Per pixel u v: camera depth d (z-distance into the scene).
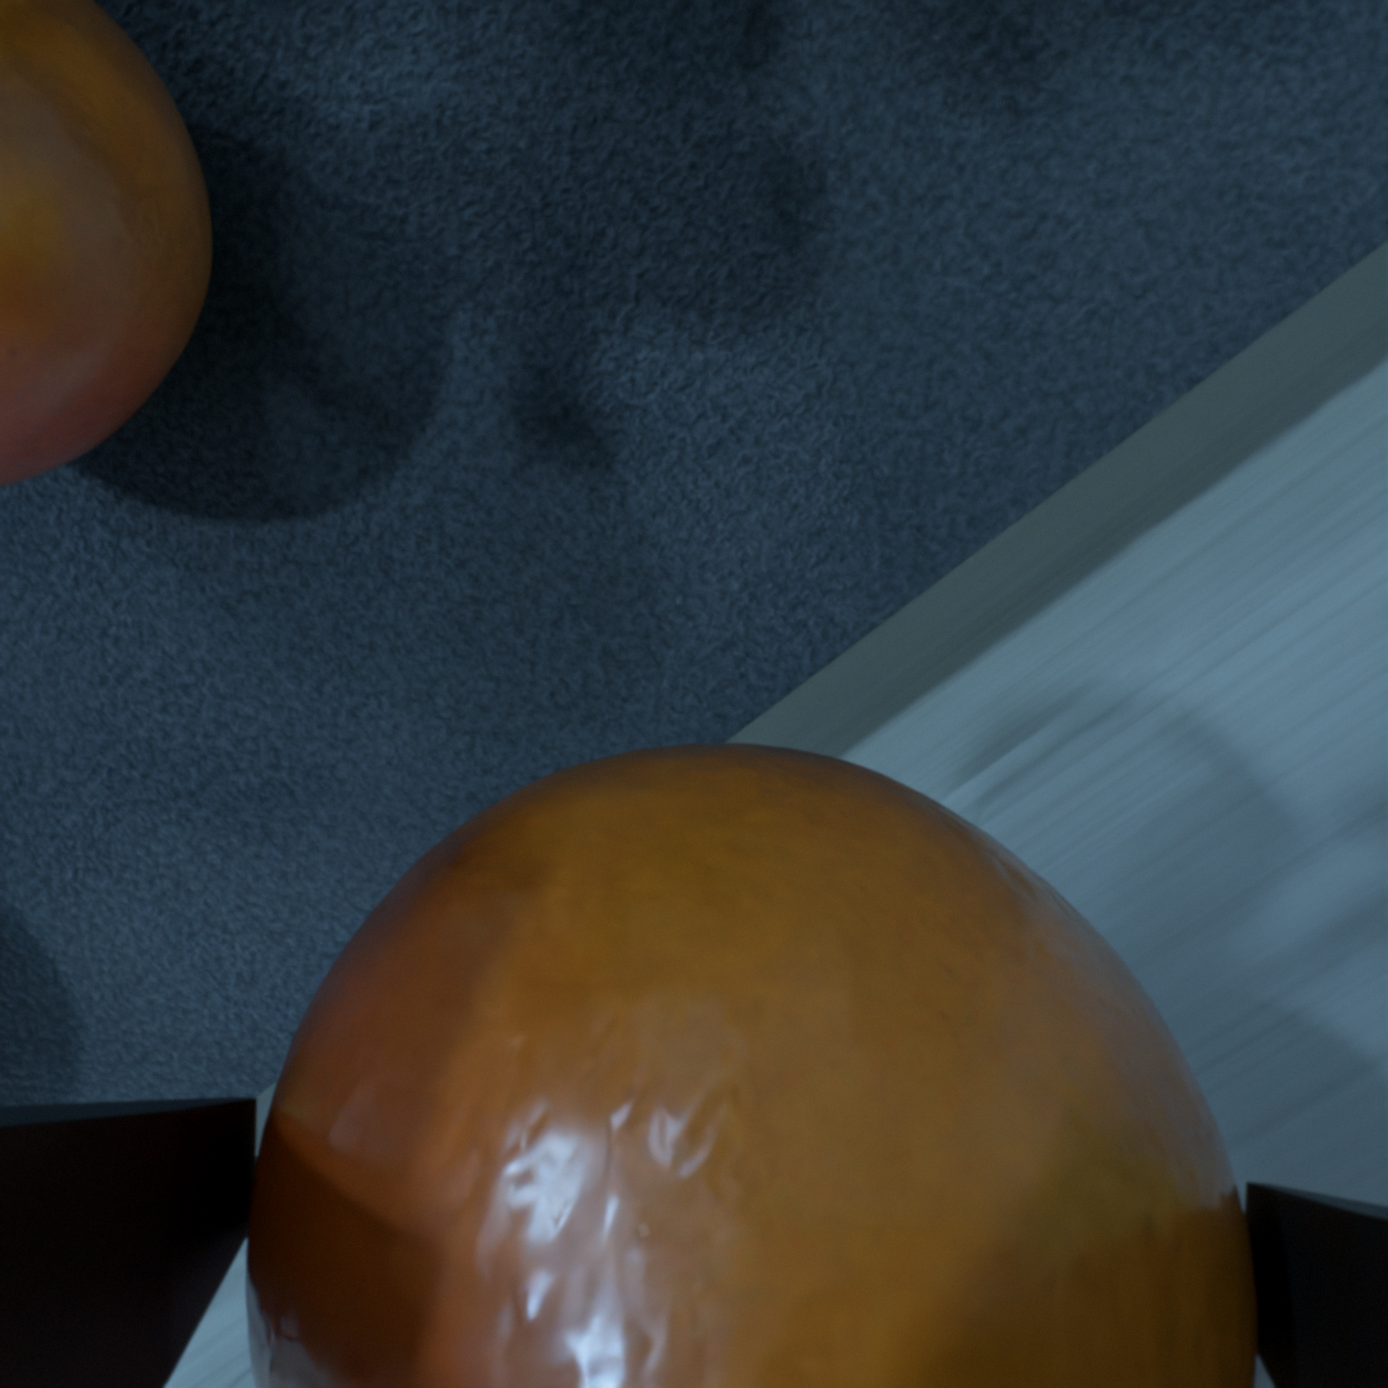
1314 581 0.233
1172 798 0.213
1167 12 0.186
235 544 0.221
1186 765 0.217
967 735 0.280
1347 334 0.301
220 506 0.219
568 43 0.192
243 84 0.197
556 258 0.202
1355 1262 0.074
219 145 0.200
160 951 0.249
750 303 0.203
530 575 0.220
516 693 0.227
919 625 0.347
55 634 0.228
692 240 0.200
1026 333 0.202
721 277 0.202
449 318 0.206
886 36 0.189
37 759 0.237
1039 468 0.208
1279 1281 0.083
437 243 0.203
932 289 0.201
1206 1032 0.170
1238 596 0.247
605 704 0.226
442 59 0.194
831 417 0.208
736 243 0.200
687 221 0.200
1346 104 0.189
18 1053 0.259
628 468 0.213
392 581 0.221
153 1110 0.081
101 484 0.219
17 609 0.227
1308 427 0.279
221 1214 0.091
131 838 0.241
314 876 0.241
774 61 0.191
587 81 0.194
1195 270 0.197
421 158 0.199
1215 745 0.216
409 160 0.199
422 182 0.200
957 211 0.197
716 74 0.193
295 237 0.204
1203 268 0.197
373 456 0.215
